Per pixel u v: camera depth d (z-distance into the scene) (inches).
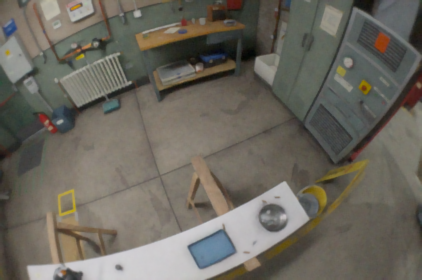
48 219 31.87
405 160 60.63
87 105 96.78
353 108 47.78
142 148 78.28
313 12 45.95
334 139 61.61
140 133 83.50
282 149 74.17
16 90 60.56
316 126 70.45
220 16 80.24
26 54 49.52
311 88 66.72
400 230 38.68
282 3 73.59
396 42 21.34
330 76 52.78
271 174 67.69
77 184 67.73
